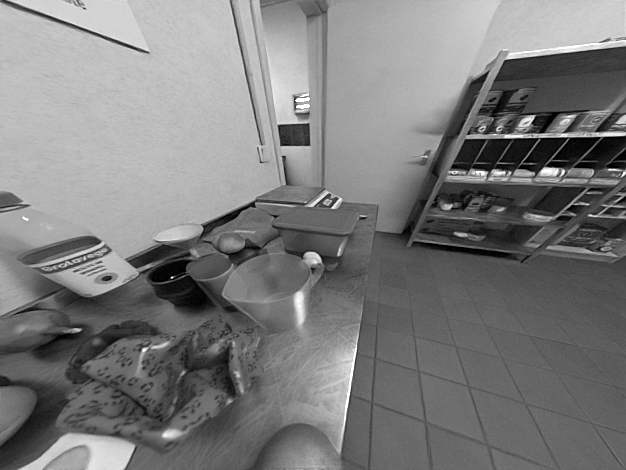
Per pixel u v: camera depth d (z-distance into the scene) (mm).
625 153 1039
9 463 176
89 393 178
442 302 1201
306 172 3407
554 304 1171
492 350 926
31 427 198
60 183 321
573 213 1389
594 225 1525
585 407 726
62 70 298
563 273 1433
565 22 992
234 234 472
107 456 176
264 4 2085
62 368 250
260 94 735
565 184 1105
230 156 662
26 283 311
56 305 334
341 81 1304
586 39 1008
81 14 299
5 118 263
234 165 689
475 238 1645
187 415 167
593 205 1136
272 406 210
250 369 228
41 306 318
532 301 1196
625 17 936
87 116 333
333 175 1801
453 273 1455
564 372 835
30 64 271
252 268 368
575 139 1072
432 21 1028
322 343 274
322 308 331
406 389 789
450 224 1661
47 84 288
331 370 242
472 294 1258
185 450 181
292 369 244
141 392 188
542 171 1115
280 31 2233
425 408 732
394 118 1370
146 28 380
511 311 1130
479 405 738
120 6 336
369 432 675
